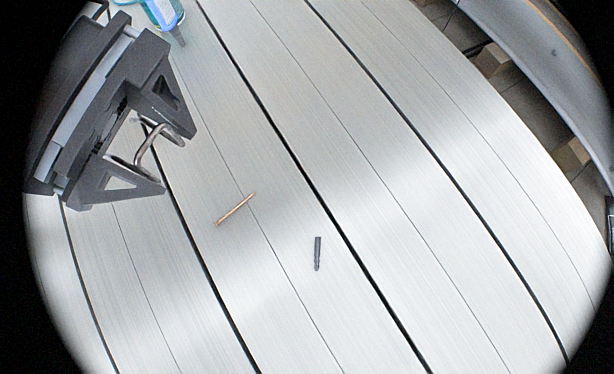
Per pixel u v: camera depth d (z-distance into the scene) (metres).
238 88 0.381
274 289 0.304
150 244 0.317
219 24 0.419
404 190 0.338
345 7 0.429
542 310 0.299
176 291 0.302
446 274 0.309
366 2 0.434
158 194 0.152
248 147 0.354
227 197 0.335
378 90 0.381
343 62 0.395
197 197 0.334
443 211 0.331
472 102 0.377
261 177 0.342
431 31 0.416
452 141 0.359
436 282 0.307
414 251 0.317
